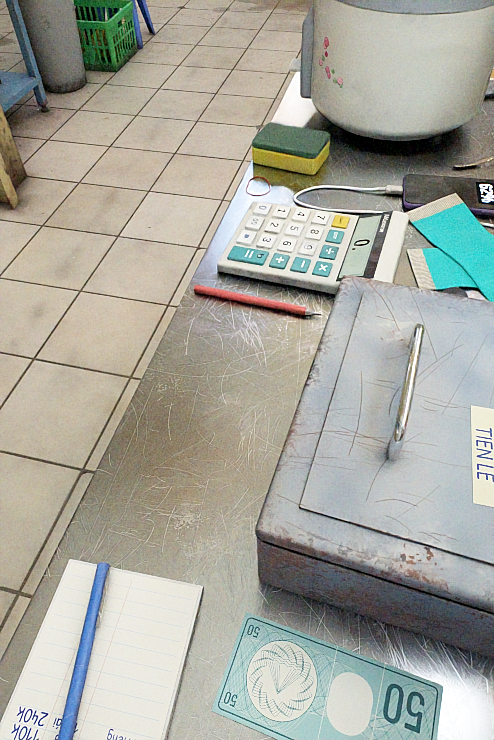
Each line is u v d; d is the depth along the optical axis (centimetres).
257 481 44.1
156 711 33.1
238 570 39.4
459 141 79.1
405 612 34.0
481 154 76.6
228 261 60.2
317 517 32.9
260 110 256.4
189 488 43.8
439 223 65.7
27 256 188.4
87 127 250.1
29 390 149.3
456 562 30.9
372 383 39.2
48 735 32.5
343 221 63.8
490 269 59.6
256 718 33.3
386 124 74.0
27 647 36.5
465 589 29.9
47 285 178.2
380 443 35.9
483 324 42.7
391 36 66.2
